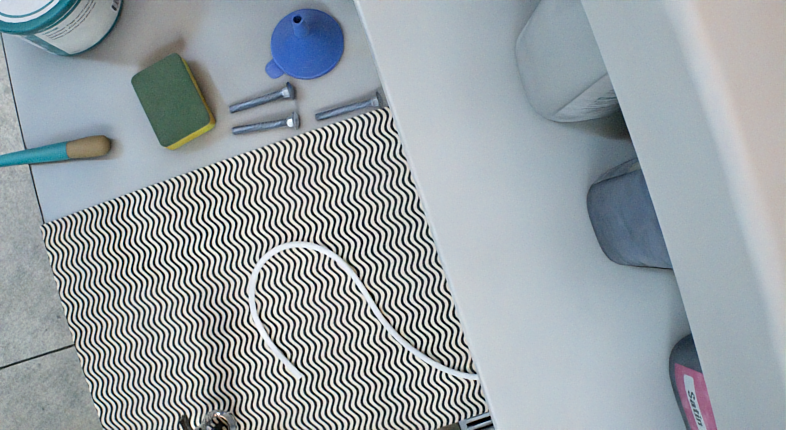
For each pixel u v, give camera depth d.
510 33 0.370
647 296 0.365
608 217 0.330
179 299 0.788
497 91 0.369
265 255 0.785
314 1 0.806
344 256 0.793
